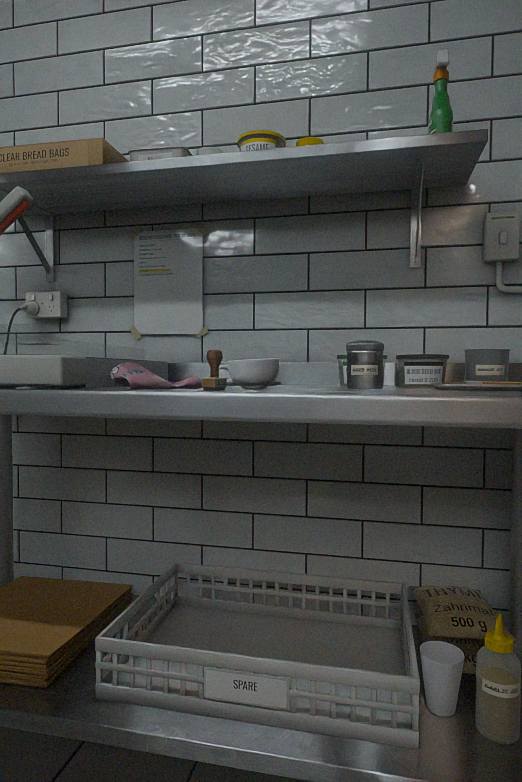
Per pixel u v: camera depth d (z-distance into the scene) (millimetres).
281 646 1151
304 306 1371
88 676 1047
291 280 1376
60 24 1500
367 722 870
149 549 1492
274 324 1390
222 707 920
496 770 804
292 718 892
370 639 1183
